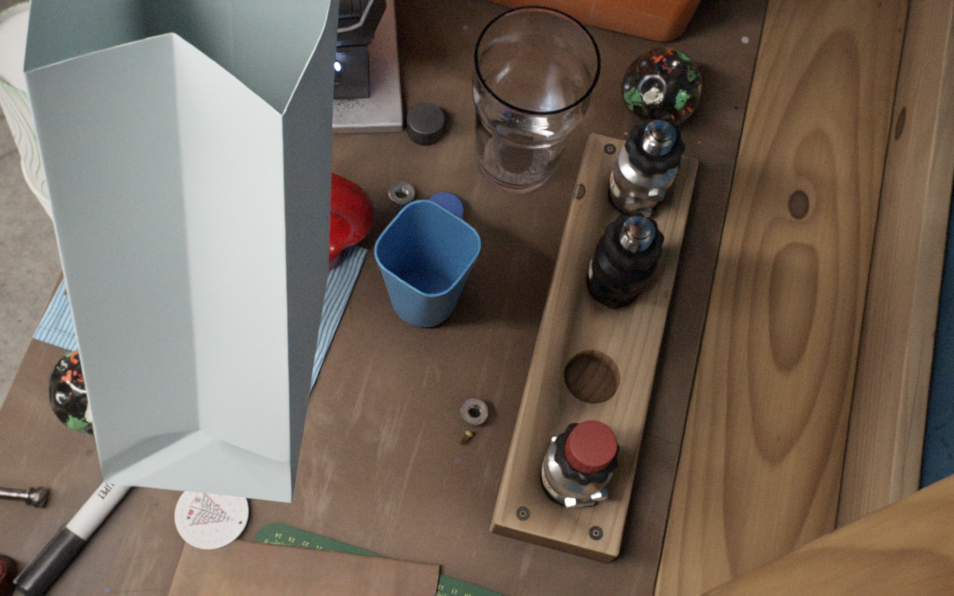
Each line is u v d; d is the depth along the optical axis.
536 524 0.791
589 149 0.902
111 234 0.360
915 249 0.837
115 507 0.814
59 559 0.783
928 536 0.390
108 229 0.357
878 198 0.947
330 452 0.838
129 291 0.386
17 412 0.834
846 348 0.897
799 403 0.878
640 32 0.975
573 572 0.819
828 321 0.904
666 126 0.801
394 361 0.867
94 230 0.355
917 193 0.865
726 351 0.889
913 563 0.397
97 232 0.356
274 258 0.355
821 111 0.974
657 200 0.844
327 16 0.325
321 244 0.452
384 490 0.831
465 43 0.974
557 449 0.733
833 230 0.934
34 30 0.311
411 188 0.910
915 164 0.888
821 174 0.952
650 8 0.941
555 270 0.865
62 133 0.317
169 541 0.808
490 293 0.893
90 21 0.380
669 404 0.870
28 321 1.774
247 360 0.416
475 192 0.924
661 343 0.887
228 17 0.417
